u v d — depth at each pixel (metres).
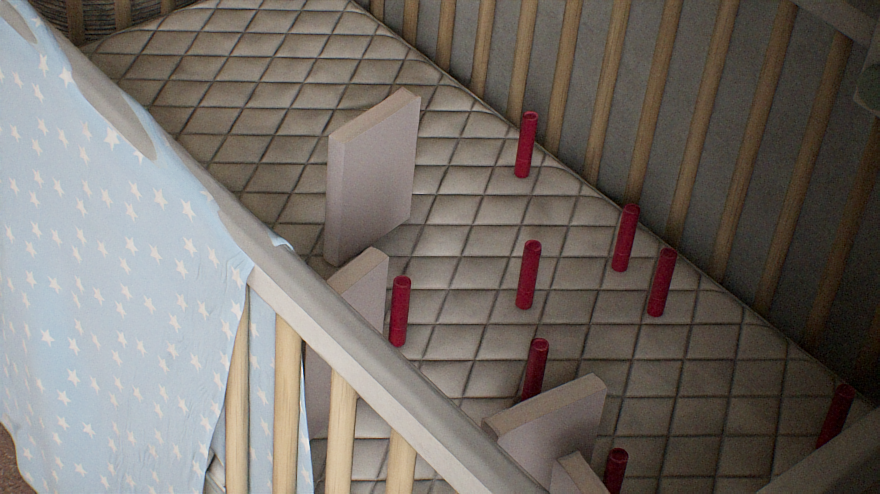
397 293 1.759
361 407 1.743
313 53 2.218
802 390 1.814
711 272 1.972
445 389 1.772
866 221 1.821
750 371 1.830
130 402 1.642
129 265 1.484
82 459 1.801
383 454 1.697
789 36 1.735
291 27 2.260
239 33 2.239
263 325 1.395
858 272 1.862
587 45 2.081
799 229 1.910
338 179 1.815
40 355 1.749
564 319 1.869
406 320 1.792
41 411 1.822
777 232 1.853
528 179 2.053
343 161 1.795
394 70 2.204
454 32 2.301
